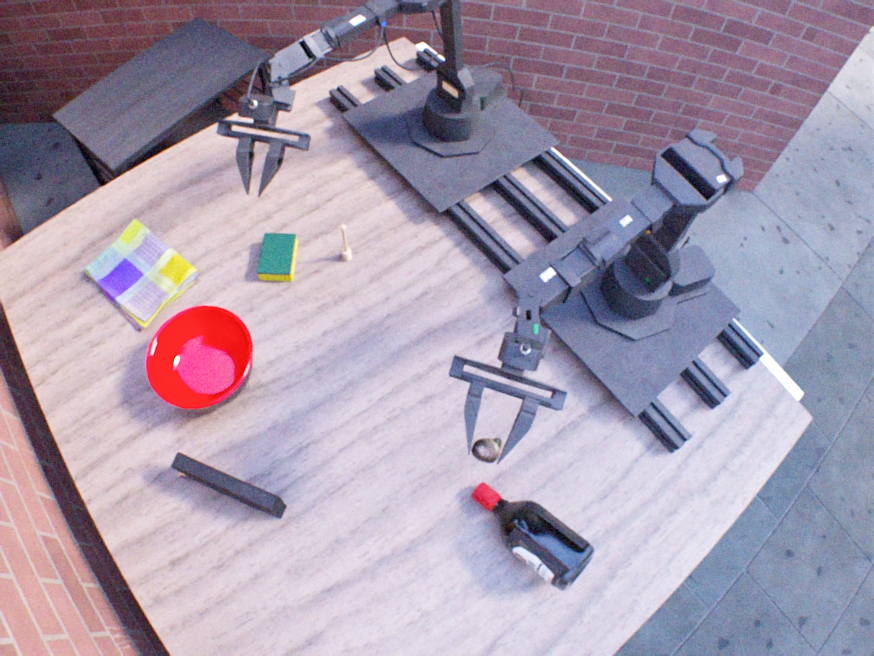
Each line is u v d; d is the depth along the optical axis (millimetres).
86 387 1015
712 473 1018
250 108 759
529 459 1015
